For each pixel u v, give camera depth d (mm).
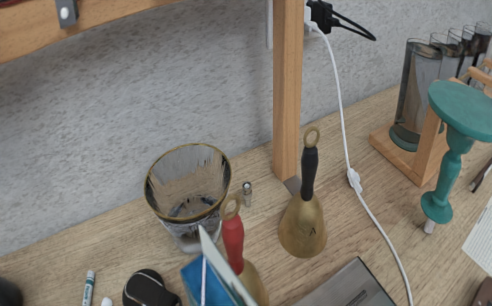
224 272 158
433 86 269
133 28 321
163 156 348
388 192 384
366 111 549
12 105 270
